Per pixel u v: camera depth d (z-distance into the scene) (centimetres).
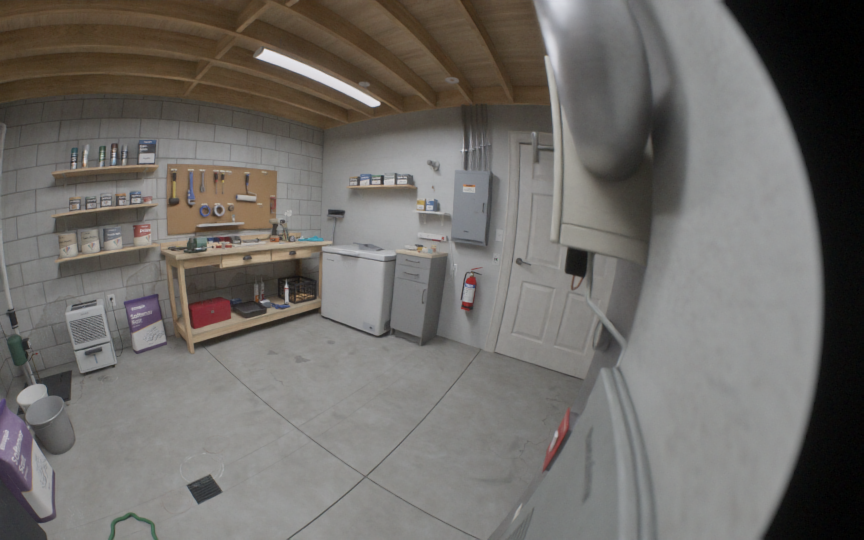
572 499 17.0
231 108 244.7
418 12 109.0
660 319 14.7
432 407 173.7
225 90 227.1
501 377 205.4
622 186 23.5
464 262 257.1
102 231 188.7
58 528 53.2
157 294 232.0
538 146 33.3
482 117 203.4
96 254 171.1
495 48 126.4
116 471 98.2
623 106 11.3
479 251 244.0
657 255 16.7
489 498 99.0
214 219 268.3
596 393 24.4
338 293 305.0
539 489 31.3
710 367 5.7
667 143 11.1
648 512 6.2
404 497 106.8
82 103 135.5
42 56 68.8
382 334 292.3
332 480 117.7
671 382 10.3
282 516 96.0
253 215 301.5
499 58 135.4
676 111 7.5
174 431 137.3
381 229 317.5
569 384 183.2
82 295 185.4
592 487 14.1
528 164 191.1
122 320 219.4
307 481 116.4
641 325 19.4
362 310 286.0
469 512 93.7
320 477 119.3
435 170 256.0
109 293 205.4
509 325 234.8
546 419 147.3
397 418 164.1
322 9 111.3
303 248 297.3
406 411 170.7
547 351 210.2
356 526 92.6
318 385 198.8
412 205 283.6
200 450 127.3
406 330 271.6
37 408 95.0
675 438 7.4
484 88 192.2
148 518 79.9
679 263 11.6
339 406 175.8
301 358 237.0
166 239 237.8
